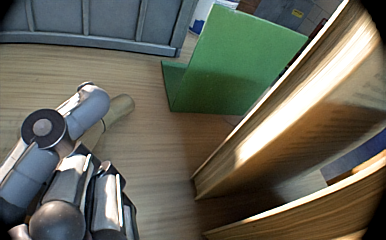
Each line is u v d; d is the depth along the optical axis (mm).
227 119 271
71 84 220
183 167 201
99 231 52
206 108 253
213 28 159
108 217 58
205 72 199
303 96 82
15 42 231
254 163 118
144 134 210
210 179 161
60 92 208
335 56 68
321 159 155
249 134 116
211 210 181
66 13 225
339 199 64
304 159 139
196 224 168
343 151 153
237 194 201
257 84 232
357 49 59
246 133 119
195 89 218
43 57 231
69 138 59
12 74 199
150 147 203
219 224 175
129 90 244
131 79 258
